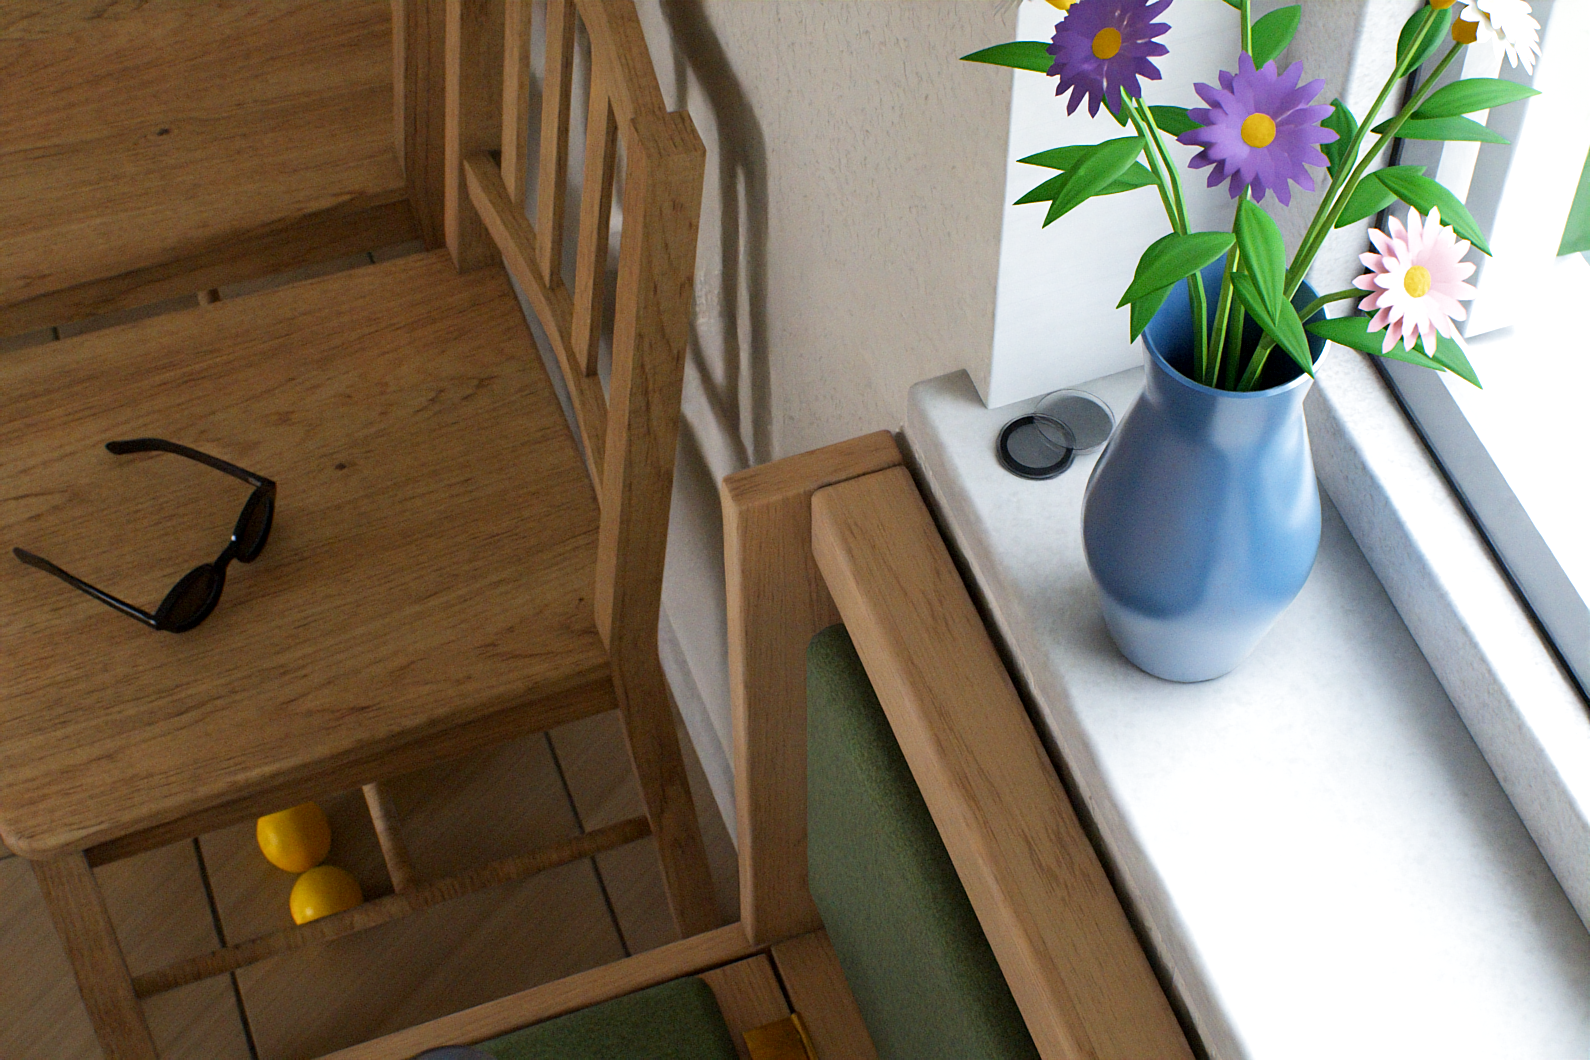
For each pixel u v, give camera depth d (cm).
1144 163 124.1
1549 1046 114.7
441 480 204.5
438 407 208.4
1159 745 123.2
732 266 179.9
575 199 230.8
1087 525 119.9
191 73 228.7
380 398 208.9
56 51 230.3
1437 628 123.3
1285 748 123.1
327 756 191.5
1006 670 144.1
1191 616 118.1
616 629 192.7
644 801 212.9
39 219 219.6
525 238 201.9
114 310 223.6
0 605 198.3
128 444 204.4
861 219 146.3
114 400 209.0
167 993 231.3
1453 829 120.7
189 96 227.2
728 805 235.9
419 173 221.2
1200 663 122.6
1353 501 128.1
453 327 212.9
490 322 213.2
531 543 201.1
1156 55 94.1
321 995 231.2
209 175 222.2
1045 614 127.3
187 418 208.0
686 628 238.6
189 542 201.4
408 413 208.1
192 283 223.9
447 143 209.1
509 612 197.7
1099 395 134.6
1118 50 94.9
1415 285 96.9
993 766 137.9
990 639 142.5
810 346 165.5
